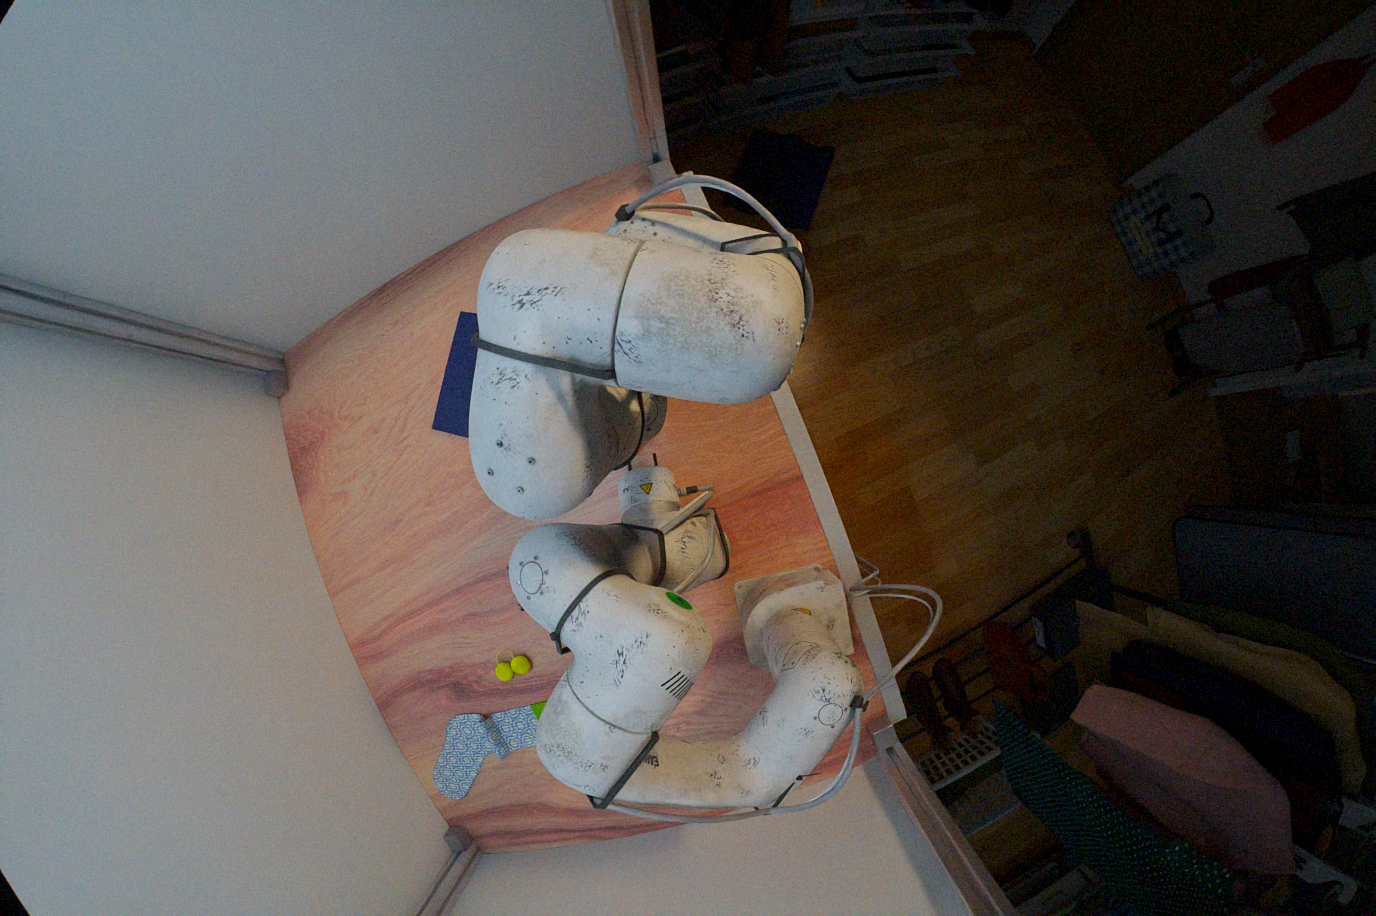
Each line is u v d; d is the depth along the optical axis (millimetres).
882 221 1592
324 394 648
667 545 404
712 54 1121
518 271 198
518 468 222
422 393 648
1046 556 1547
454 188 537
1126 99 1279
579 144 568
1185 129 1072
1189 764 397
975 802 1505
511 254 200
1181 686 571
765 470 644
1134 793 553
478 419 219
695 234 368
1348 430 1499
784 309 209
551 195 658
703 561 415
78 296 208
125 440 302
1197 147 1072
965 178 1603
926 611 1540
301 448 644
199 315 420
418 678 631
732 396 224
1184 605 703
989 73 1630
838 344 1574
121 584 251
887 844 440
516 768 626
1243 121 777
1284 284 929
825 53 1234
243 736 345
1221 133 914
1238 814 279
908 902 336
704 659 281
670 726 630
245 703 375
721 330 200
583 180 655
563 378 215
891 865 403
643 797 283
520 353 204
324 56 245
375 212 494
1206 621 632
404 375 649
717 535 489
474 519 641
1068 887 1122
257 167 304
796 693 371
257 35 176
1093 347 1578
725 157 1601
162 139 182
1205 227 1218
